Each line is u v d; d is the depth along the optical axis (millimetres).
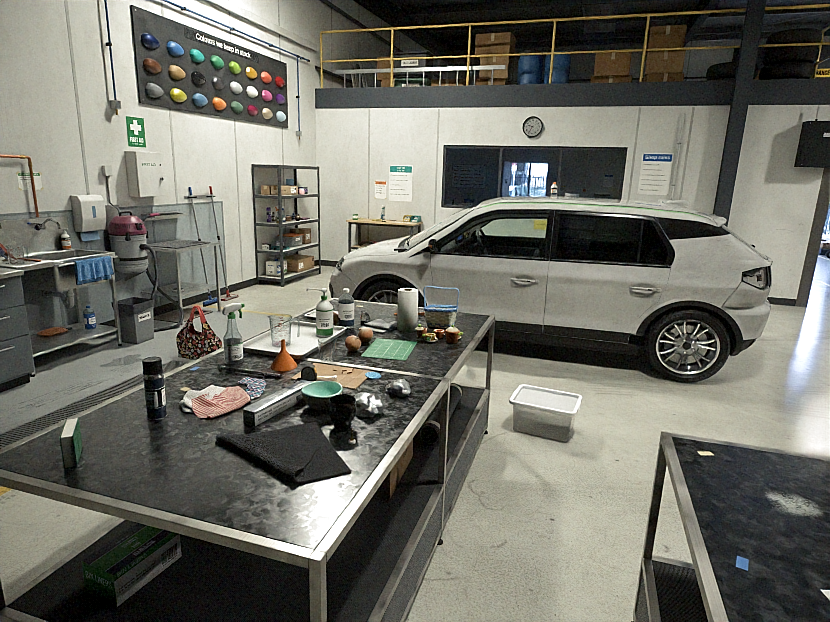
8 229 4541
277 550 1252
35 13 4583
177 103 6198
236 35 7095
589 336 4804
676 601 1798
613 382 4604
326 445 1724
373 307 3534
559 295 4787
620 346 4768
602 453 3404
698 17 11442
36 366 4575
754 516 1431
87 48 5076
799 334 6263
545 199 5036
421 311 3468
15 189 4574
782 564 1253
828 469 1680
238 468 1587
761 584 1188
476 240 6562
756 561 1260
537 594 2236
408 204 9140
